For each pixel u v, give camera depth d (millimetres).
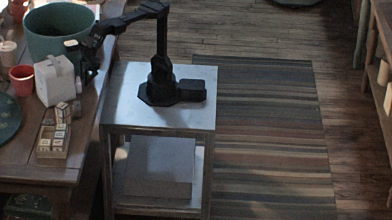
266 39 4793
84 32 2829
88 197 3223
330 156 3822
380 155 3837
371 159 3808
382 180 3671
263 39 4792
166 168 3318
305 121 4061
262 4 5197
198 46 4693
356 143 3918
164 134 3003
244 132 3964
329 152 3849
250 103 4187
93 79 2982
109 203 3240
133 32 4816
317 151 3846
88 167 3389
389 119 3766
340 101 4238
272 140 3913
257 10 5120
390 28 3696
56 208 2635
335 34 4882
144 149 3424
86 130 2704
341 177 3685
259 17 5037
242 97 4234
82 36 2832
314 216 3442
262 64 4532
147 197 3304
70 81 2782
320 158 3799
